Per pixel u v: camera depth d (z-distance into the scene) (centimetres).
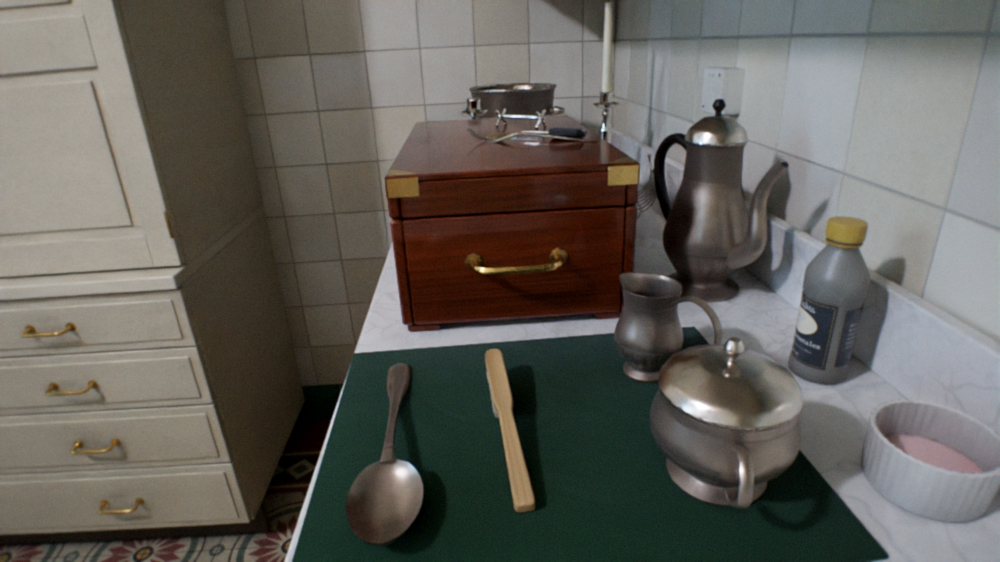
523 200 61.7
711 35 93.8
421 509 41.3
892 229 55.6
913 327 49.7
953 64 46.7
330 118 155.9
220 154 135.7
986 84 43.7
